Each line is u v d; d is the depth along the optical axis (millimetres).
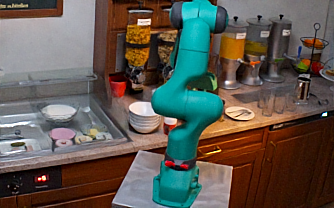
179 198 1441
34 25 2220
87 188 1849
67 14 2280
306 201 2597
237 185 2257
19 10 2144
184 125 1509
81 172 1813
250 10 2790
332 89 2642
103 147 1846
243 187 2283
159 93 1473
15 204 1722
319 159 2522
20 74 2257
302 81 2371
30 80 2289
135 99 2371
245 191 2309
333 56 4216
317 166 2534
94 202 1888
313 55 3161
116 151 1835
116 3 2362
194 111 1431
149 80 2577
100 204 1905
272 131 2253
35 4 2179
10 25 2168
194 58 1439
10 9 2132
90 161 1817
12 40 2192
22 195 1724
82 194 1847
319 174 2575
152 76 2578
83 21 2328
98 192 1880
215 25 1518
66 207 1833
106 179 1878
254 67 2669
